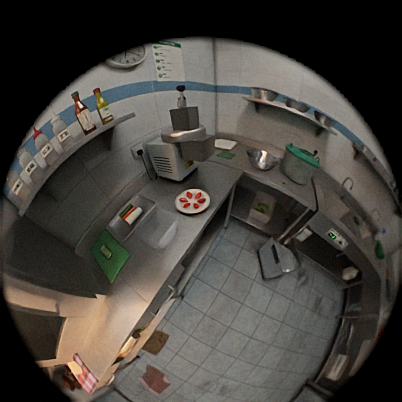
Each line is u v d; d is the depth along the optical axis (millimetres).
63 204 325
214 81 477
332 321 774
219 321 1076
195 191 686
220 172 797
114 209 648
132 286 476
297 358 685
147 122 475
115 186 587
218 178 762
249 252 1394
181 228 594
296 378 507
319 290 1047
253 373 719
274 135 793
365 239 535
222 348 930
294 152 563
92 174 409
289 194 714
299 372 550
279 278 1216
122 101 248
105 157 420
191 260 1197
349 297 709
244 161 880
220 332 1019
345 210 679
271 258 1046
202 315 1118
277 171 816
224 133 1079
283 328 938
